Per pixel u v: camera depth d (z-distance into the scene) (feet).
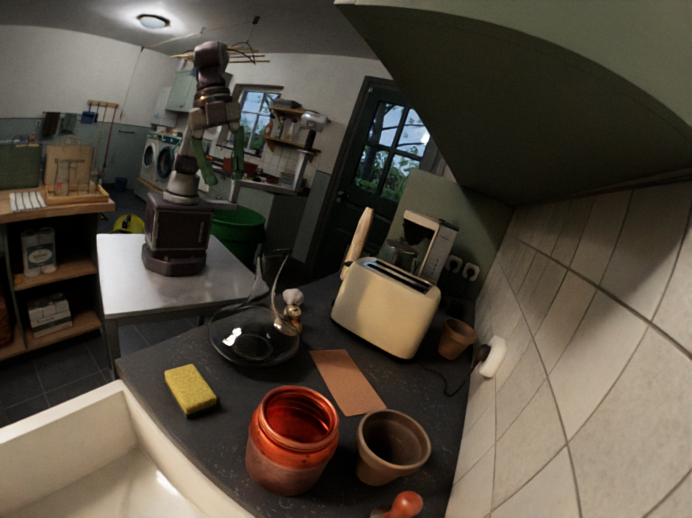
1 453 0.378
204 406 1.266
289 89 10.439
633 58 0.285
